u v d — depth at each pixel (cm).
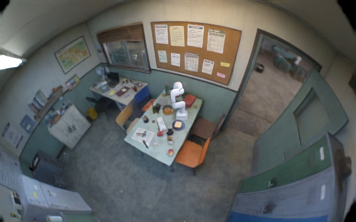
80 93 236.1
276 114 257.2
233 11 77.2
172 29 126.5
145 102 259.8
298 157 57.5
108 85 244.8
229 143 220.7
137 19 131.2
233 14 80.0
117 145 230.3
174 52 154.4
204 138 184.6
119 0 91.5
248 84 344.1
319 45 33.6
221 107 191.7
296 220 22.2
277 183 72.0
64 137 188.7
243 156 199.3
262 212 63.8
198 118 210.0
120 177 187.1
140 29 139.1
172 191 171.7
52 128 154.7
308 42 44.3
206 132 191.0
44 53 106.4
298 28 43.8
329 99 34.6
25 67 74.3
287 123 110.7
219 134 235.8
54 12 25.2
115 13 130.3
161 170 196.6
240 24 84.9
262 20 67.0
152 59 183.9
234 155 203.3
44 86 134.9
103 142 235.0
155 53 169.3
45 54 109.8
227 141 224.0
